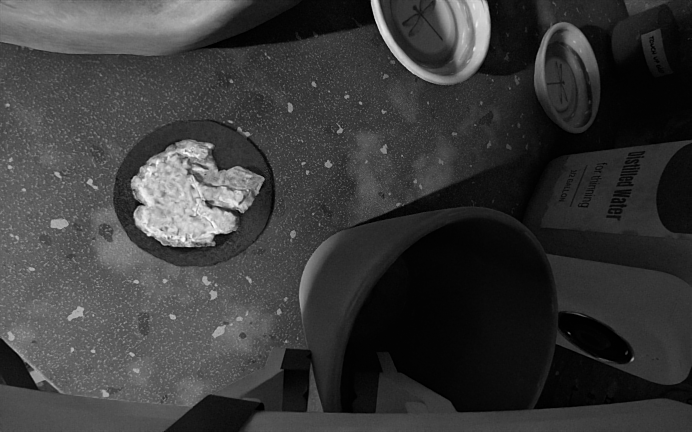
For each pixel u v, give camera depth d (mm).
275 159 163
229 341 158
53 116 121
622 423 60
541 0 256
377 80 188
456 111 217
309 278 140
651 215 168
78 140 125
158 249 141
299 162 169
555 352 291
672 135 274
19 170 116
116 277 134
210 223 149
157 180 138
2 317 115
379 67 188
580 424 60
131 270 137
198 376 152
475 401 132
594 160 222
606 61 310
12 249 116
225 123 152
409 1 185
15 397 52
